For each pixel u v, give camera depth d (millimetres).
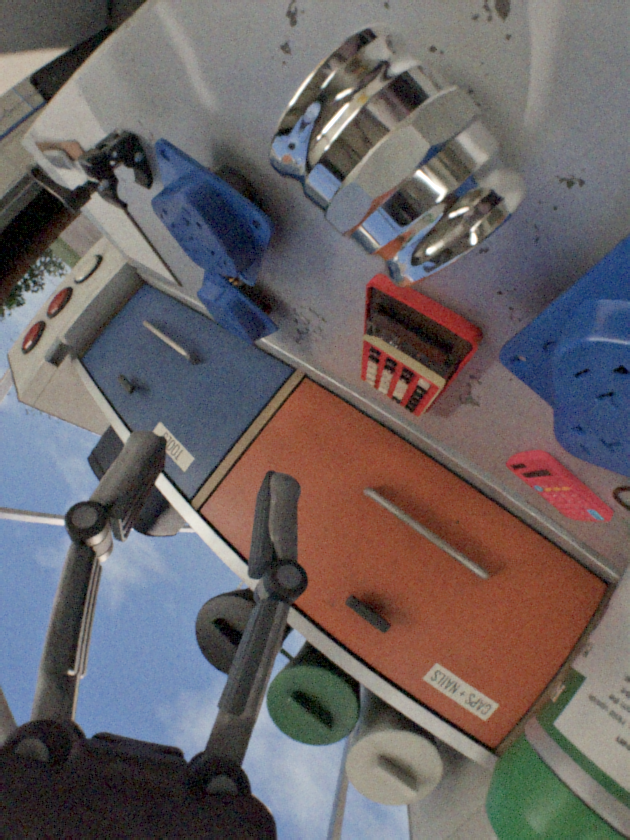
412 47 54
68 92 148
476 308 144
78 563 55
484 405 216
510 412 197
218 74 95
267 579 72
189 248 211
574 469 183
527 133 58
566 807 53
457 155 53
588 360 69
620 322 58
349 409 458
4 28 348
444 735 260
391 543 380
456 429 288
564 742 71
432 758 263
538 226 82
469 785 232
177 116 134
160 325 640
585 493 182
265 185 162
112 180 187
